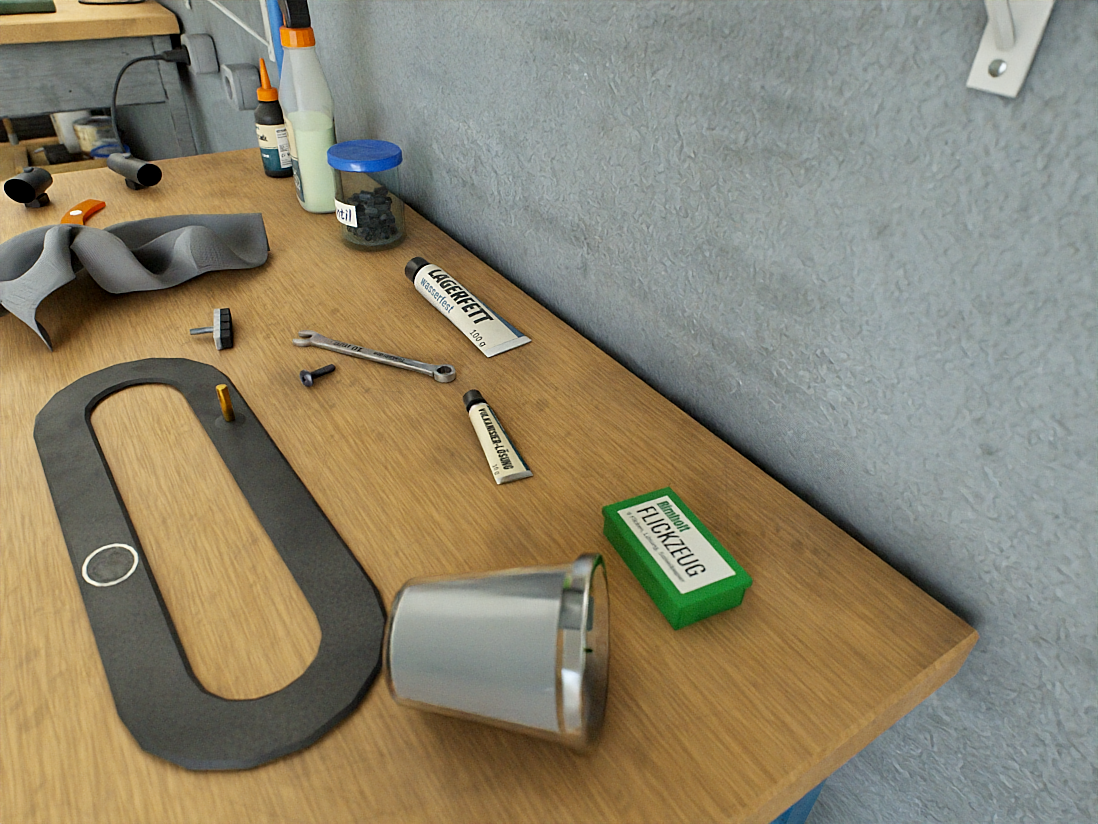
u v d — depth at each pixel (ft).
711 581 1.339
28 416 1.774
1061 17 1.014
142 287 2.219
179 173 3.177
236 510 1.543
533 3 1.976
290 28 2.555
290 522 1.498
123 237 2.394
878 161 1.300
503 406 1.878
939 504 1.410
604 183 1.956
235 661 1.252
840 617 1.374
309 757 1.122
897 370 1.395
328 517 1.536
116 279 2.162
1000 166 1.135
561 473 1.676
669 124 1.696
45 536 1.465
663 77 1.668
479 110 2.376
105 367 1.956
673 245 1.806
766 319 1.628
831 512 1.648
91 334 2.087
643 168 1.813
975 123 1.147
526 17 2.021
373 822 1.049
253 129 4.901
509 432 1.791
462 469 1.675
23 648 1.258
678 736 1.171
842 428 1.547
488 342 2.095
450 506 1.576
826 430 1.585
